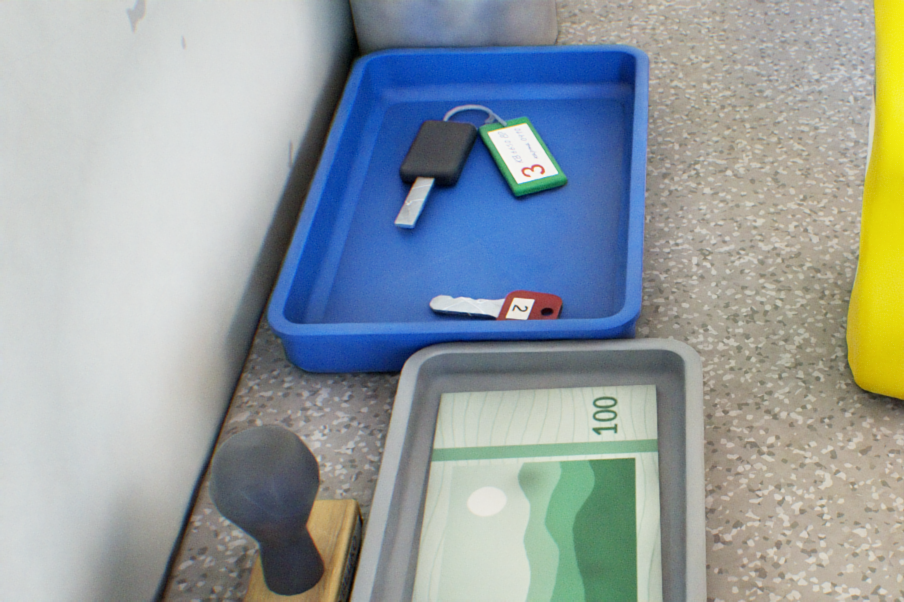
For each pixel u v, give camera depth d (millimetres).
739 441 485
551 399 495
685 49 694
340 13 683
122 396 419
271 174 568
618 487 462
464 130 615
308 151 623
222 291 508
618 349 496
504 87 655
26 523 358
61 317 380
